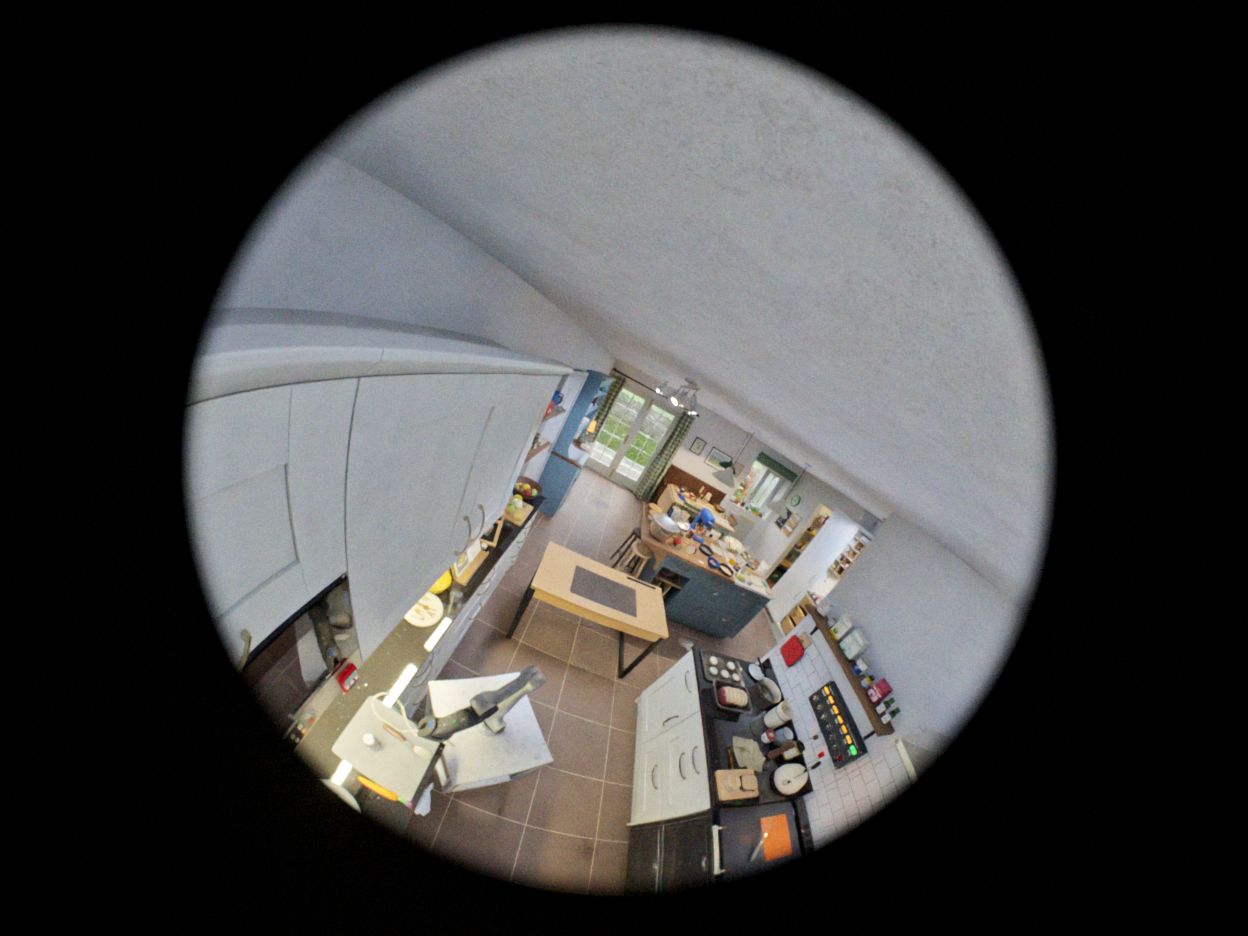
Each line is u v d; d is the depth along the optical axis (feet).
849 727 2.750
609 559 12.243
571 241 1.335
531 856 1.944
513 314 3.780
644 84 0.255
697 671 5.002
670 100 0.282
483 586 5.477
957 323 0.346
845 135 0.184
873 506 6.887
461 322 2.806
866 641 3.536
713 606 9.791
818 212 0.399
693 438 19.215
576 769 4.196
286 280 0.806
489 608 7.182
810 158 0.278
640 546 10.321
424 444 1.516
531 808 3.003
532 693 5.558
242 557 0.451
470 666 5.397
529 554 10.061
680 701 4.901
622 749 5.036
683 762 3.579
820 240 0.478
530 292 3.849
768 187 0.415
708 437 19.108
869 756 2.087
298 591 0.760
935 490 1.433
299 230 0.689
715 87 0.215
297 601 0.754
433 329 2.333
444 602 3.877
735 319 1.330
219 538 0.342
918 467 1.367
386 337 0.905
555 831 2.662
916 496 2.030
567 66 0.228
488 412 2.182
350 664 1.256
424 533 1.992
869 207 0.294
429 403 1.350
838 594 5.009
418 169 0.799
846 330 0.766
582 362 9.617
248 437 0.424
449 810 2.254
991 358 0.310
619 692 6.612
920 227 0.241
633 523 16.468
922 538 3.654
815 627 5.016
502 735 2.755
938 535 2.730
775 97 0.185
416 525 1.815
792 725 3.885
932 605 2.845
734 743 3.547
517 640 6.735
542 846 2.244
